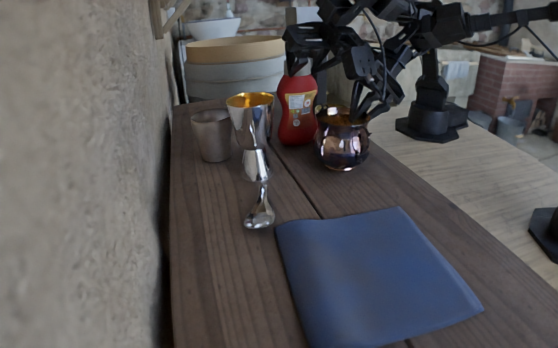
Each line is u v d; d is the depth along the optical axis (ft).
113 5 0.958
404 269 1.084
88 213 0.638
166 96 3.291
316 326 0.866
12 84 0.326
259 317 0.960
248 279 1.110
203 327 0.926
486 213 1.737
